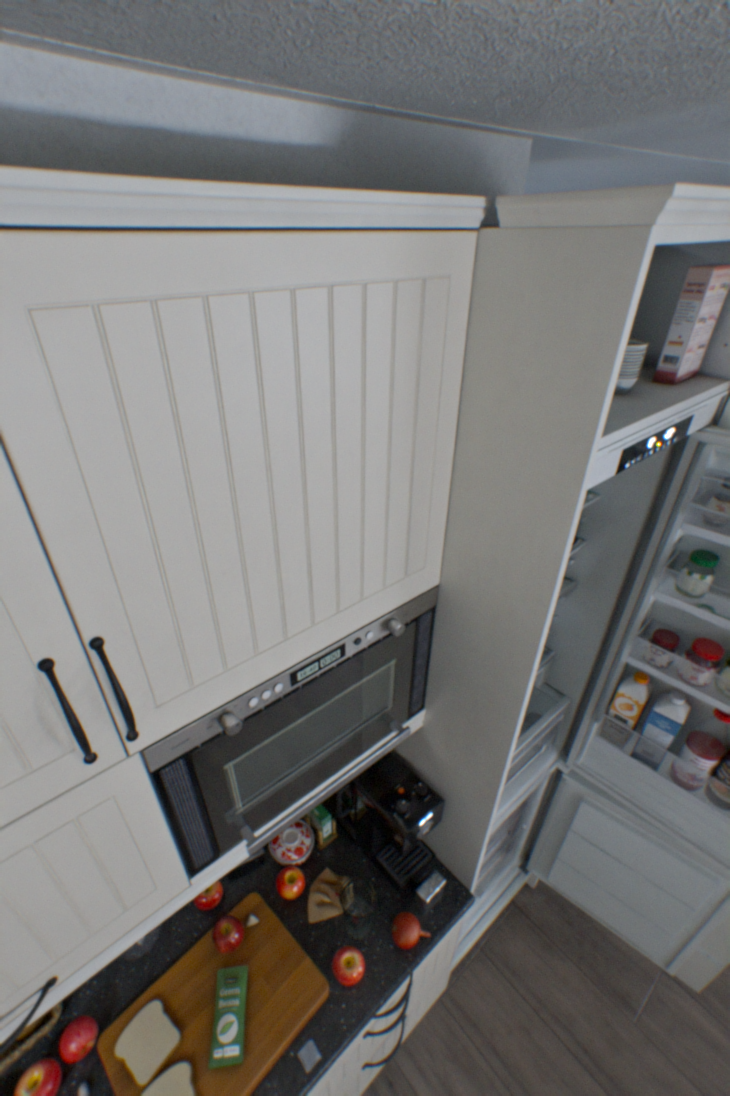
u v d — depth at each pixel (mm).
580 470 689
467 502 866
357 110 869
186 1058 1061
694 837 1415
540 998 1888
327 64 638
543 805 1893
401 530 842
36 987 745
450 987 1916
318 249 537
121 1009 1156
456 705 1103
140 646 607
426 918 1301
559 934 2057
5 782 567
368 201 536
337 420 655
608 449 752
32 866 643
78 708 588
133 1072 1036
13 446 435
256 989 1153
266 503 638
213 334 505
